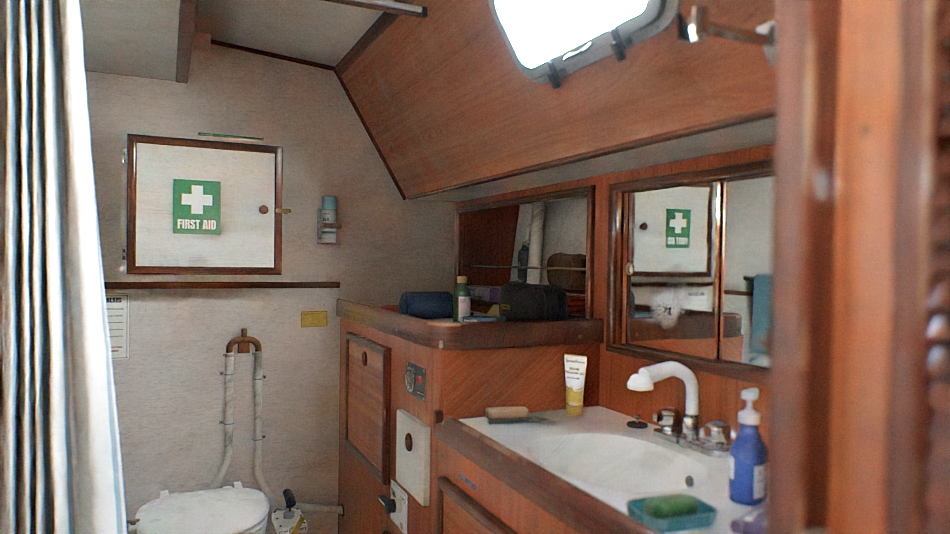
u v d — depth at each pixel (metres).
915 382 0.446
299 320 2.270
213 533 1.699
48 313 1.152
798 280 0.515
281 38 2.065
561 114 1.384
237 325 2.185
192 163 1.968
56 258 1.151
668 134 1.156
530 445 1.325
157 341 2.086
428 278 2.466
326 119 2.294
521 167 1.632
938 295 0.441
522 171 1.631
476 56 1.532
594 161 1.461
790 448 0.521
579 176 1.720
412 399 1.644
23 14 1.098
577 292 1.899
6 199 1.156
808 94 0.510
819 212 0.514
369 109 2.255
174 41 1.711
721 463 1.199
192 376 2.131
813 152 0.510
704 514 0.896
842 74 0.517
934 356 0.444
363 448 1.997
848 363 0.510
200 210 1.979
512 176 1.728
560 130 1.417
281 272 2.077
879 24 0.490
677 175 1.395
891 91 0.482
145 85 2.056
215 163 1.995
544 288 1.683
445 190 2.099
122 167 1.902
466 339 1.492
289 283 2.249
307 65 2.263
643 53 1.108
